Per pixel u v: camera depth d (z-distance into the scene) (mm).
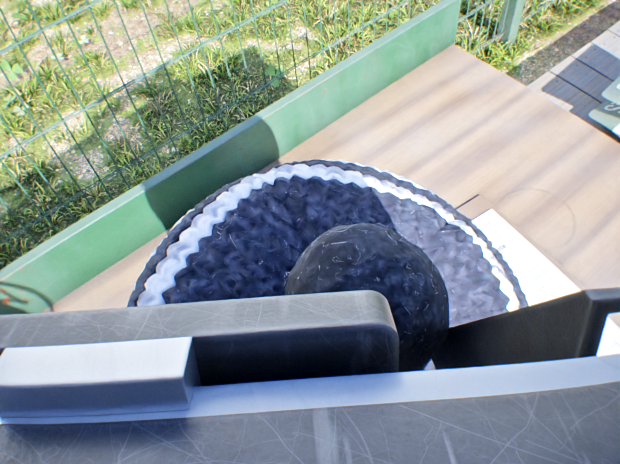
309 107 672
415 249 142
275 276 176
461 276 180
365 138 704
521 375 60
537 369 61
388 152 686
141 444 54
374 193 199
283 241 185
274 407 58
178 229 204
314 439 53
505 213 615
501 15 2032
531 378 59
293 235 188
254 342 63
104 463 52
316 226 188
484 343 117
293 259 180
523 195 628
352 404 58
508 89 733
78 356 60
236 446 53
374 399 58
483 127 696
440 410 56
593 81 1792
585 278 558
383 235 139
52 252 550
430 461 50
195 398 60
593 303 71
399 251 136
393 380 60
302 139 704
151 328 64
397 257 133
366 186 202
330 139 709
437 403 56
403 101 738
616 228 590
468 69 764
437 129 702
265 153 673
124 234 602
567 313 78
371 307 65
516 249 581
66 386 56
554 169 646
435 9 722
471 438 52
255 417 56
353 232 141
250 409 58
